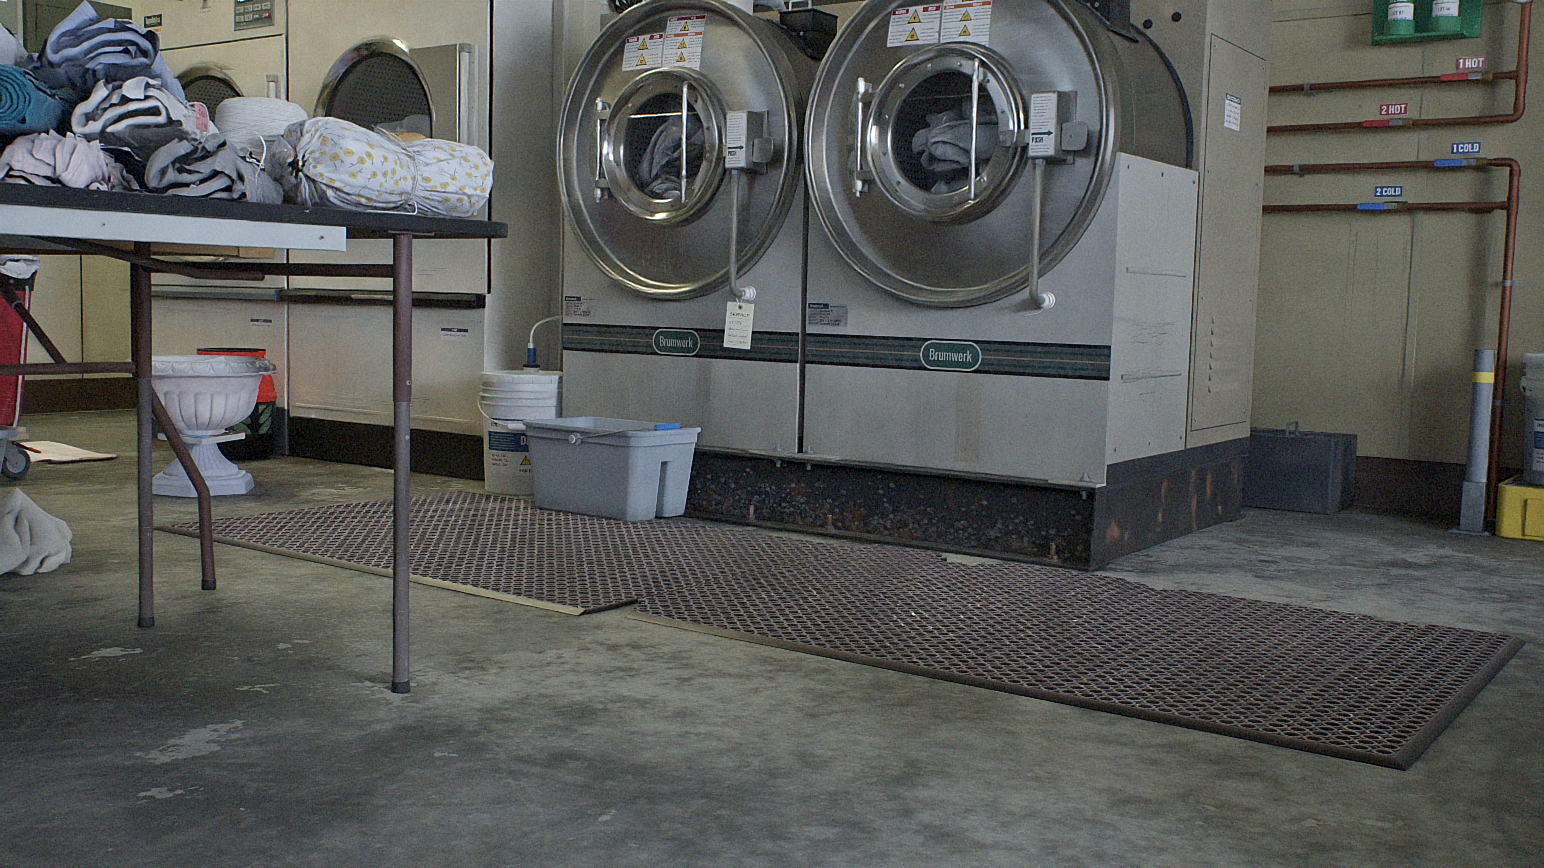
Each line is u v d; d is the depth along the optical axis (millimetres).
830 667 2512
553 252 4996
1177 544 3923
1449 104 4584
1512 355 4521
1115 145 3446
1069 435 3564
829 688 2376
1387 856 1704
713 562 3420
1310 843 1739
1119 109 3451
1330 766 2036
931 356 3768
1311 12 4800
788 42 4124
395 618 2274
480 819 1746
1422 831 1789
